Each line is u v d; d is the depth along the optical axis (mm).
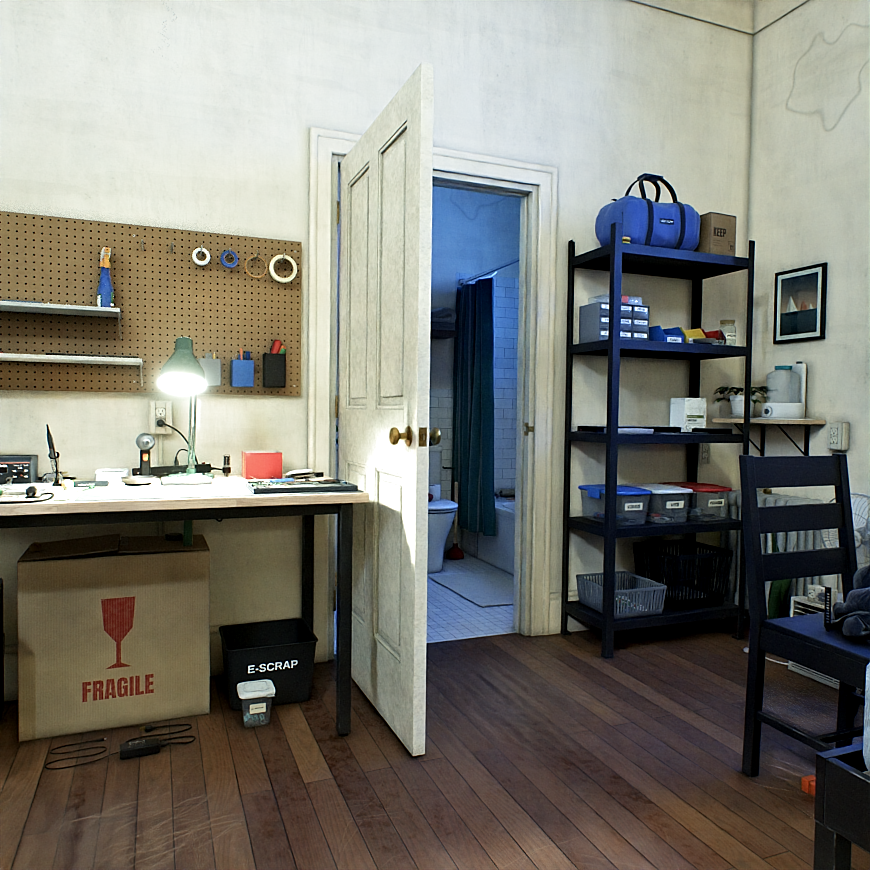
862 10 3053
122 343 2540
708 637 3255
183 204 2620
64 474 2506
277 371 2686
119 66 2522
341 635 2199
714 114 3538
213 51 2639
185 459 2657
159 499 1949
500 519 4625
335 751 2120
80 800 1837
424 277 2032
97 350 2511
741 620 3230
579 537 3331
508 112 3108
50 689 2173
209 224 2657
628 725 2324
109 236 2511
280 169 2748
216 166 2658
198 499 1985
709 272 3427
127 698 2261
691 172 3498
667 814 1809
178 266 2601
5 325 2402
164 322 2590
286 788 1909
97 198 2512
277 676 2428
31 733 2157
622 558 3429
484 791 1907
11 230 2398
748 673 2007
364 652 2526
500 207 5208
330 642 2896
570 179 3239
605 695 2569
